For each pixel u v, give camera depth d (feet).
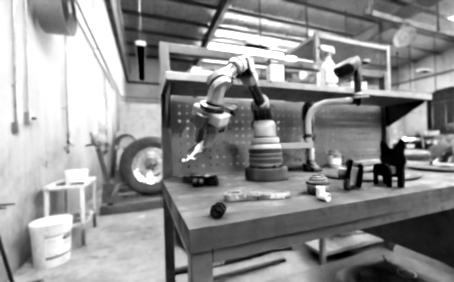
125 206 11.002
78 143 11.916
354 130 4.937
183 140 3.574
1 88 5.531
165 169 3.366
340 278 3.660
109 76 23.903
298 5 36.283
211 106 1.897
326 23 41.863
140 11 35.779
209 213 1.569
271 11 37.560
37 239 5.999
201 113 1.906
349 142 4.878
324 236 1.776
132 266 6.068
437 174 2.982
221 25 40.692
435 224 3.001
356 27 43.722
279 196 1.905
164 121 3.370
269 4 35.666
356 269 3.888
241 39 45.637
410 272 4.097
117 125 29.641
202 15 37.608
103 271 5.863
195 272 1.392
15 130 5.931
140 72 18.342
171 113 3.512
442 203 2.357
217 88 1.818
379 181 2.596
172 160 3.508
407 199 1.989
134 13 35.335
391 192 2.040
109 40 24.635
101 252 6.928
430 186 2.249
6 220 5.588
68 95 10.516
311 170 3.502
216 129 1.904
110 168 22.866
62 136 9.596
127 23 38.627
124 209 10.984
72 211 10.642
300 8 37.049
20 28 6.479
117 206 10.875
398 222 3.441
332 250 5.924
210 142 2.099
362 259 4.769
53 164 8.567
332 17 39.969
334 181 2.677
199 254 1.403
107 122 21.743
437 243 2.986
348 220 1.730
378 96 3.970
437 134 32.640
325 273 4.301
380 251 5.090
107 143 20.187
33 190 6.979
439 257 2.969
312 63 4.422
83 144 12.896
